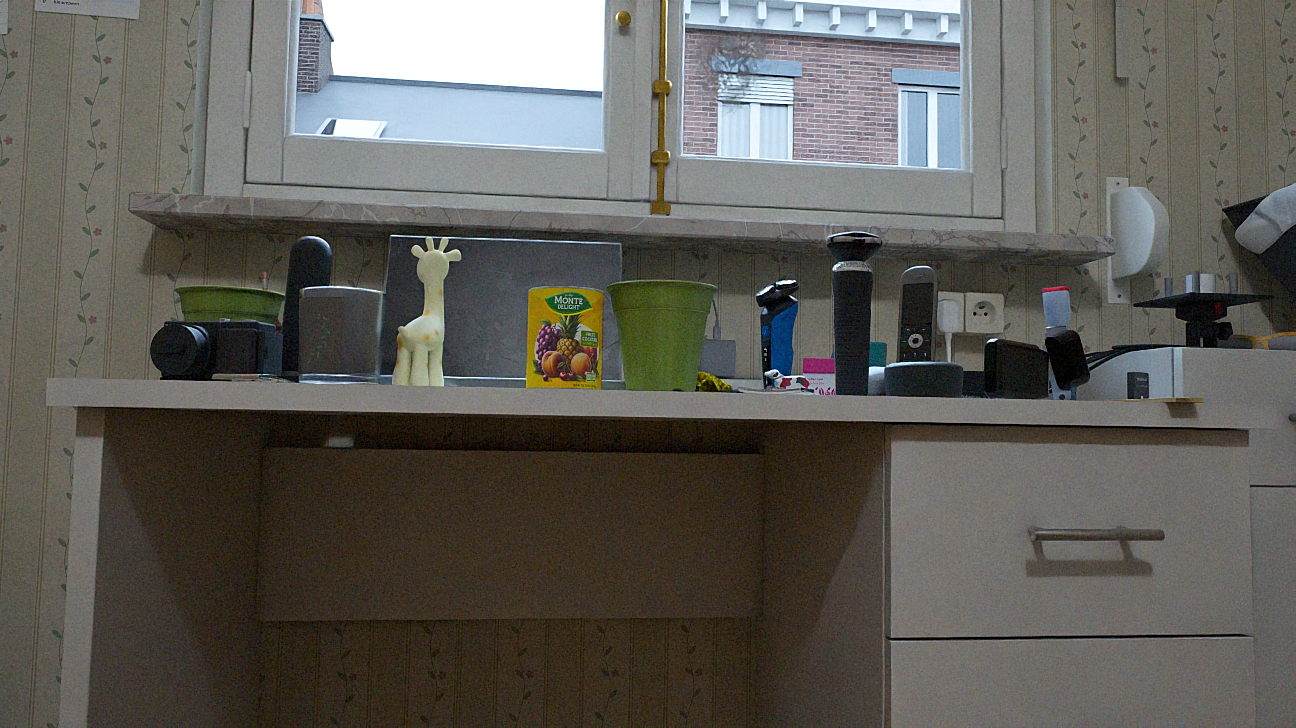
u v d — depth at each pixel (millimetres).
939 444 966
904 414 942
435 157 1551
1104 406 969
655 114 1601
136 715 966
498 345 1258
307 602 1383
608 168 1588
